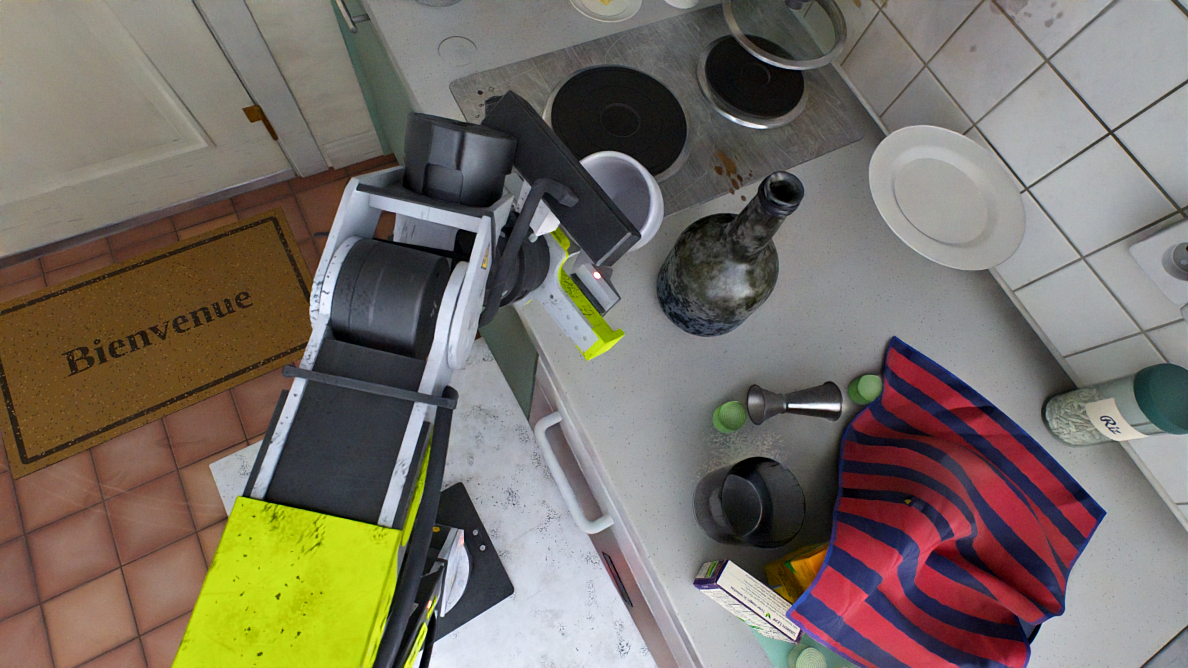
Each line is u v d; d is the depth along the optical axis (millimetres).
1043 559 582
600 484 646
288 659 219
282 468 240
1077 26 560
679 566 562
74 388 1362
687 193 712
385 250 269
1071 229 638
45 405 1341
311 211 1610
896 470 570
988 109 666
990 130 673
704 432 613
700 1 837
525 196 362
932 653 525
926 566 587
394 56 730
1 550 1237
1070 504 641
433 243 320
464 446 695
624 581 786
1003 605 563
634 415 609
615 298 427
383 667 213
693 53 794
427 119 296
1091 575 617
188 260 1507
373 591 229
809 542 588
